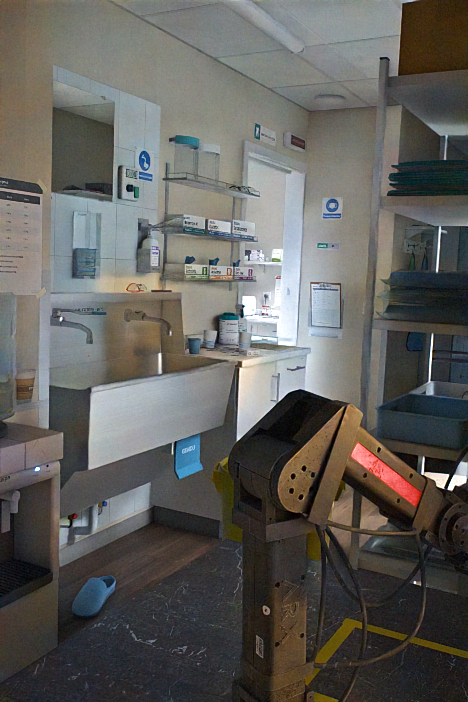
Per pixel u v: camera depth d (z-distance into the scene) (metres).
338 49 3.632
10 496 1.525
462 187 1.995
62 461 2.513
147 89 3.393
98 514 3.251
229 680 1.050
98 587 2.787
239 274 4.057
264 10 3.133
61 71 2.877
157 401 2.812
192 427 3.098
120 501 3.479
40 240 1.949
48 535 1.588
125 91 3.252
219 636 1.175
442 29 1.901
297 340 5.212
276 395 3.801
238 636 1.177
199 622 1.218
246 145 4.261
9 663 1.495
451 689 1.050
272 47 3.642
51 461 1.554
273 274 7.225
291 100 4.734
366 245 4.913
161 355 3.543
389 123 4.776
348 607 1.296
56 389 2.462
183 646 1.139
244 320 4.230
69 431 2.470
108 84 3.145
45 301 1.987
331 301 5.021
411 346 5.403
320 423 0.674
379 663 1.113
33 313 1.953
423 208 1.992
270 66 3.978
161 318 3.219
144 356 3.433
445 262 5.535
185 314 3.859
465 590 1.803
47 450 1.539
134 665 1.079
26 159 1.882
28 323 1.940
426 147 5.366
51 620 1.599
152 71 3.415
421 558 0.759
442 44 1.903
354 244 4.953
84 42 2.989
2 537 1.607
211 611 1.260
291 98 4.688
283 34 3.324
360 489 0.760
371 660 0.719
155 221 3.531
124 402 2.618
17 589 1.483
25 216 1.893
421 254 5.449
